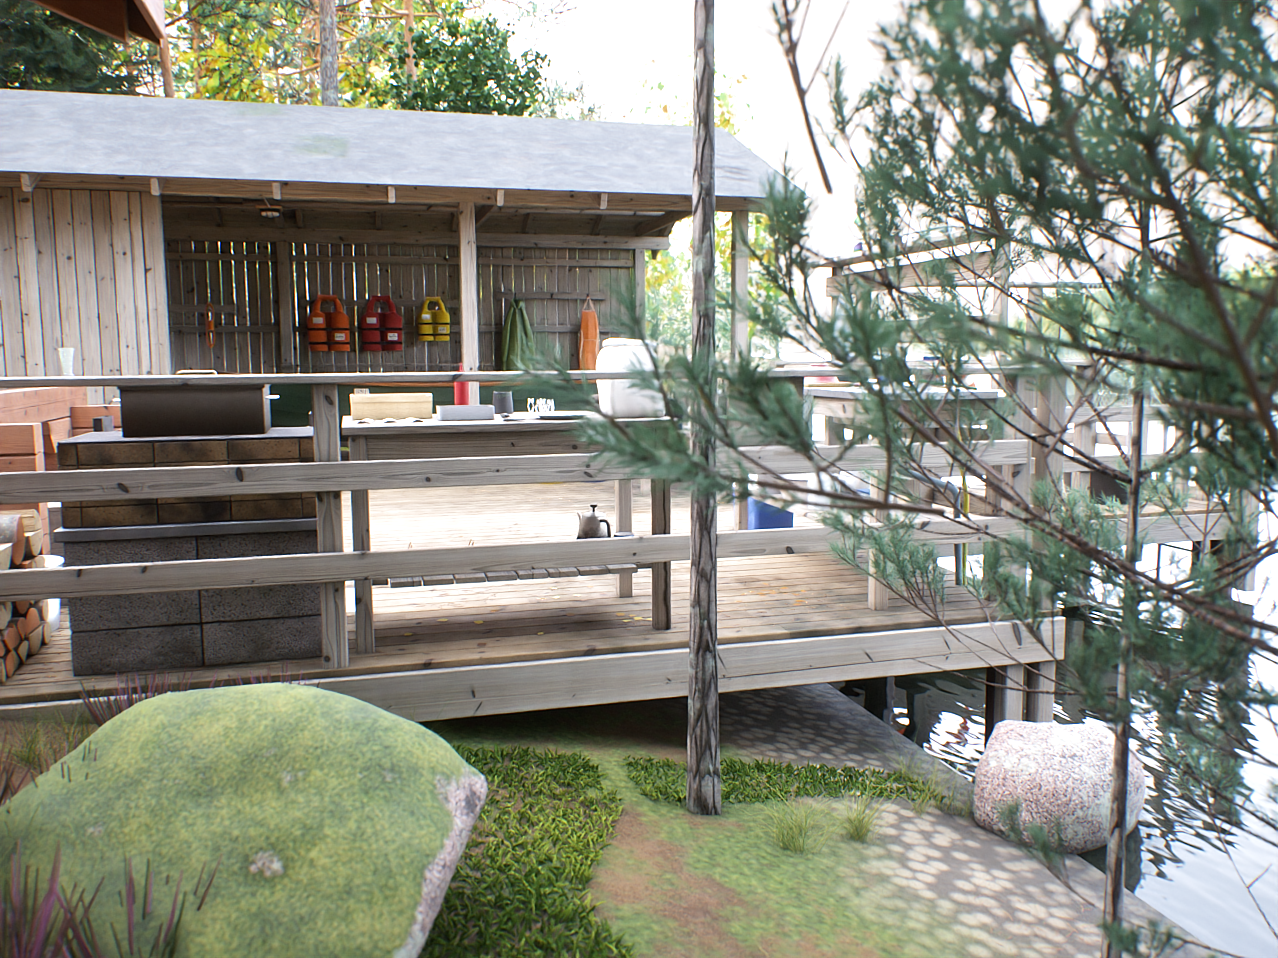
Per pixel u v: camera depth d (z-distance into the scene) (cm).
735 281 891.0
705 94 302.6
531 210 1079.5
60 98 872.5
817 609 421.0
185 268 1085.8
